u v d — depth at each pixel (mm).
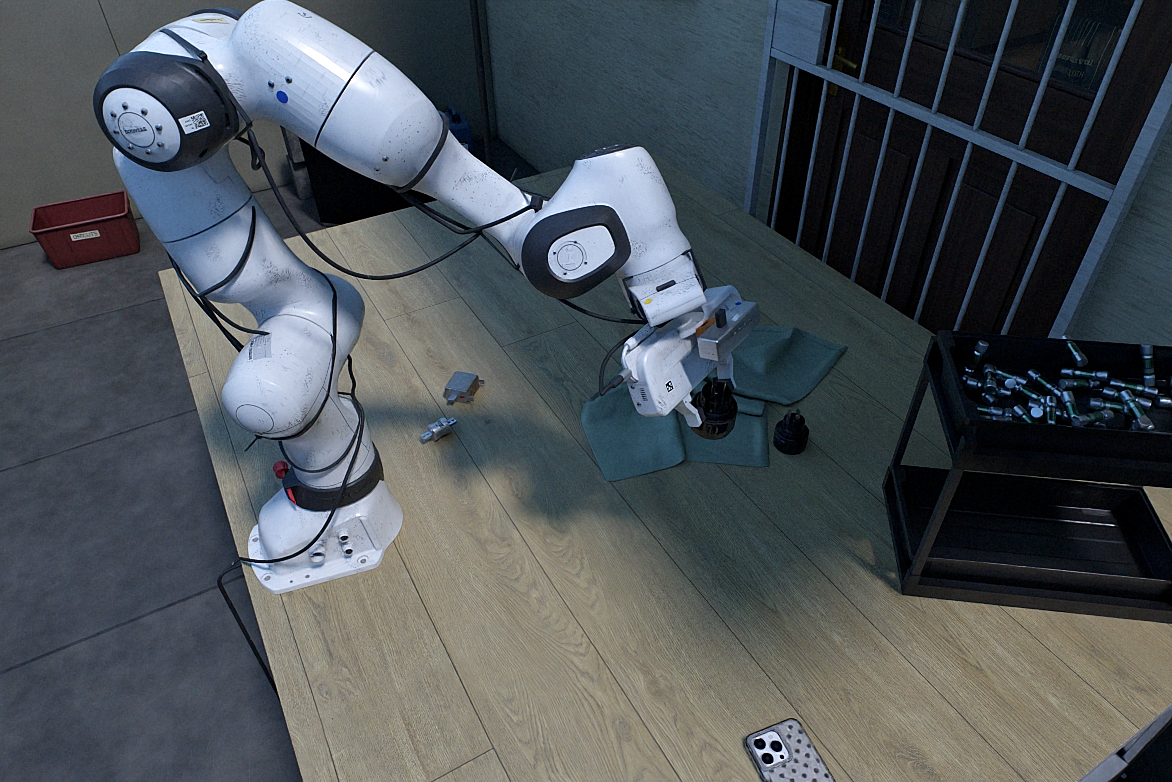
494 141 4144
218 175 817
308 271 937
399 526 1184
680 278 819
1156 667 1000
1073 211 1651
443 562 1138
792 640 1035
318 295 952
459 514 1207
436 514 1208
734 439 1323
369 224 1914
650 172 808
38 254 3303
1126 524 1157
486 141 1934
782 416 1369
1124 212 1435
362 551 1139
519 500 1228
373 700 978
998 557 1114
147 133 687
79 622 1937
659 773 906
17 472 2332
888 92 1816
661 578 1113
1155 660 1007
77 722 1742
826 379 1444
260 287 877
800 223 2213
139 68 672
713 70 2420
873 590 1093
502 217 896
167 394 2598
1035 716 953
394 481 1262
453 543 1165
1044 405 958
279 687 993
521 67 3641
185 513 2203
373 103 720
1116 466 887
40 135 3179
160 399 2579
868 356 1495
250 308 959
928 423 1351
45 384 2645
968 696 973
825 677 995
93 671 1836
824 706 966
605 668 1008
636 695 979
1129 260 1507
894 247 2133
